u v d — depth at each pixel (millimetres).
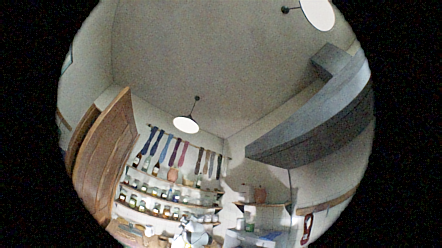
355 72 136
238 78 1195
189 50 1003
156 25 772
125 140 917
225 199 1351
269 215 686
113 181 698
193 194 1351
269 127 1409
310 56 765
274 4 507
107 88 1280
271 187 903
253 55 954
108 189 549
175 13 688
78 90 543
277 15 584
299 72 954
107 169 552
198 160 1395
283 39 746
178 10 665
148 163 1141
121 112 655
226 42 899
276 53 877
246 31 782
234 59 1026
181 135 1838
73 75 343
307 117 353
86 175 219
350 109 184
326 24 208
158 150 1446
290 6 460
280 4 485
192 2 606
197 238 359
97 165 385
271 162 622
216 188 1557
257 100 1399
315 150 447
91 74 732
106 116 442
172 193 1192
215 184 1658
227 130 2078
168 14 690
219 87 1335
